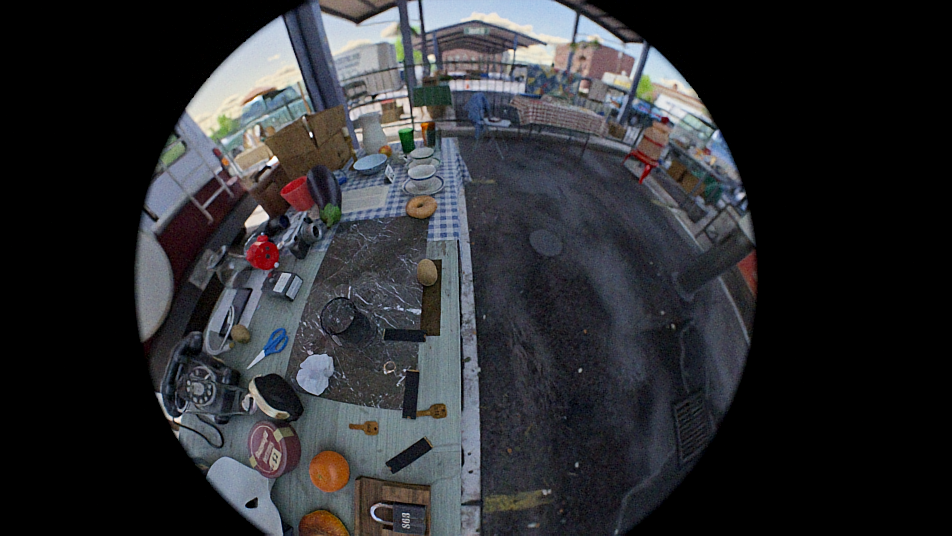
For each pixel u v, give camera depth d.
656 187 2.070
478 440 0.773
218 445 0.185
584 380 0.872
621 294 1.133
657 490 0.411
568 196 1.776
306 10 0.469
